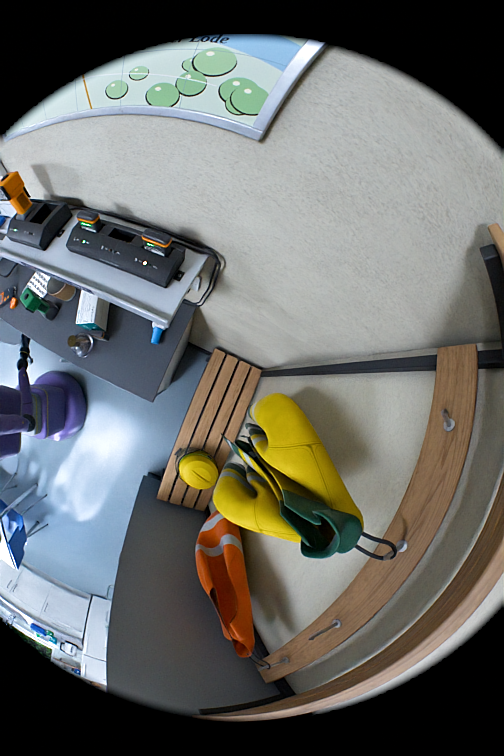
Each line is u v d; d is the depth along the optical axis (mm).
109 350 624
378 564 212
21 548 455
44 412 827
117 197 255
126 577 417
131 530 711
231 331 898
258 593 440
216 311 738
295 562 426
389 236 191
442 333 290
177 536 839
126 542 612
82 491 1225
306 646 150
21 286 449
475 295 160
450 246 134
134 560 531
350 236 230
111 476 1339
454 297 199
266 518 366
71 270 285
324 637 150
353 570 274
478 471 161
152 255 305
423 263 192
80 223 232
